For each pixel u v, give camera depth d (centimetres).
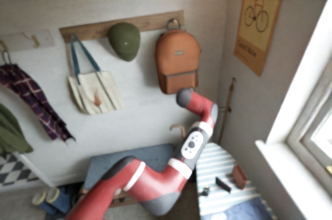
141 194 54.0
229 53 115.1
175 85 111.7
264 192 99.4
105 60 118.0
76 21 101.1
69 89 128.1
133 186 53.9
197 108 74.5
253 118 98.3
